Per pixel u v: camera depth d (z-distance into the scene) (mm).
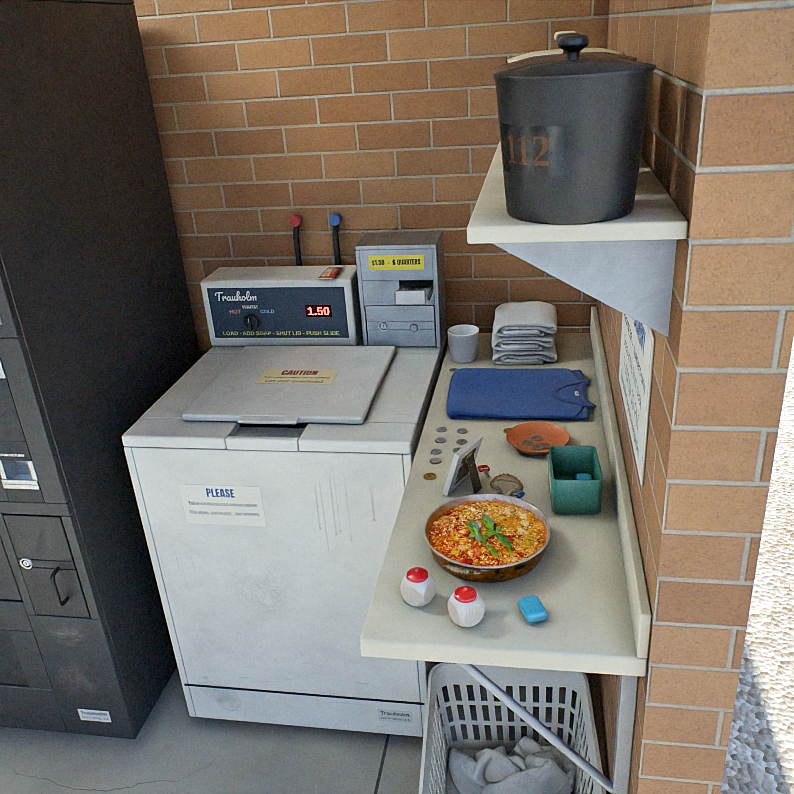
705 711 1113
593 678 2163
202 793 1988
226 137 2235
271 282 2169
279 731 2150
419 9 2012
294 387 1938
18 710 2130
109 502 1962
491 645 1146
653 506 1073
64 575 1879
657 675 1099
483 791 1897
